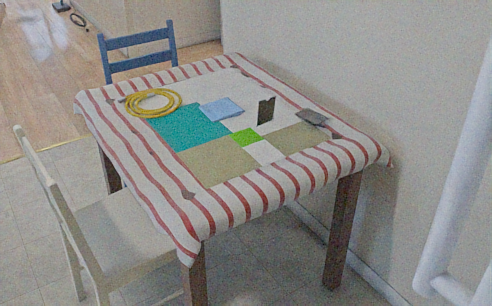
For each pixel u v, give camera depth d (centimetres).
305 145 157.7
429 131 149.7
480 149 29.0
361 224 196.0
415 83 148.5
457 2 126.4
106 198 181.4
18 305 192.7
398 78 154.0
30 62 395.2
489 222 139.8
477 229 144.6
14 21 482.6
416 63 145.6
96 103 179.8
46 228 230.8
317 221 223.0
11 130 305.9
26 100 339.6
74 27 463.3
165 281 204.2
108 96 186.2
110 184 207.3
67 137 298.6
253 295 198.1
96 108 176.2
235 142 159.3
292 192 139.7
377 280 196.4
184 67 204.5
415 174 160.9
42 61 396.4
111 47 213.4
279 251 218.6
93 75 372.4
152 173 144.7
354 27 163.9
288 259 214.5
